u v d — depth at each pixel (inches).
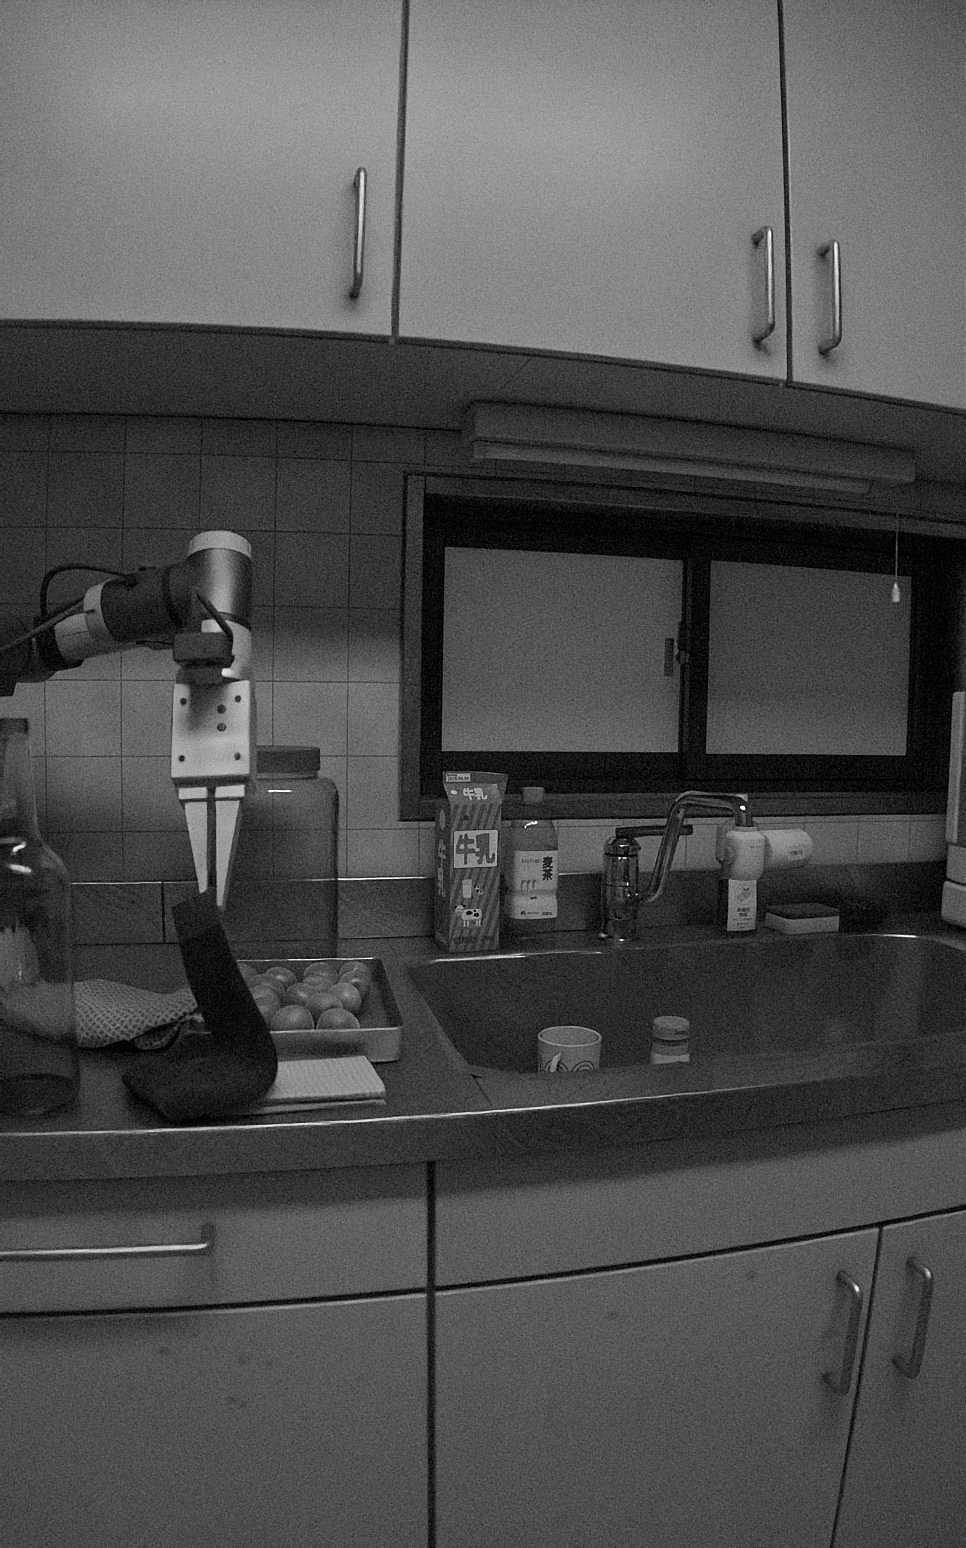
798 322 44.59
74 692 52.46
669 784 64.07
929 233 45.79
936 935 58.71
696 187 42.85
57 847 53.01
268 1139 31.49
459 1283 34.28
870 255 45.14
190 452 52.60
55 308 37.32
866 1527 40.20
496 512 59.86
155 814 54.07
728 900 58.51
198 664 33.77
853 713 67.15
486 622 61.92
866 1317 38.65
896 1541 40.77
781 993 58.19
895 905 64.76
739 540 63.66
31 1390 31.11
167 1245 30.44
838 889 63.60
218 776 34.54
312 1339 33.23
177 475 52.57
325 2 38.28
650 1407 36.67
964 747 59.08
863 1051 39.00
